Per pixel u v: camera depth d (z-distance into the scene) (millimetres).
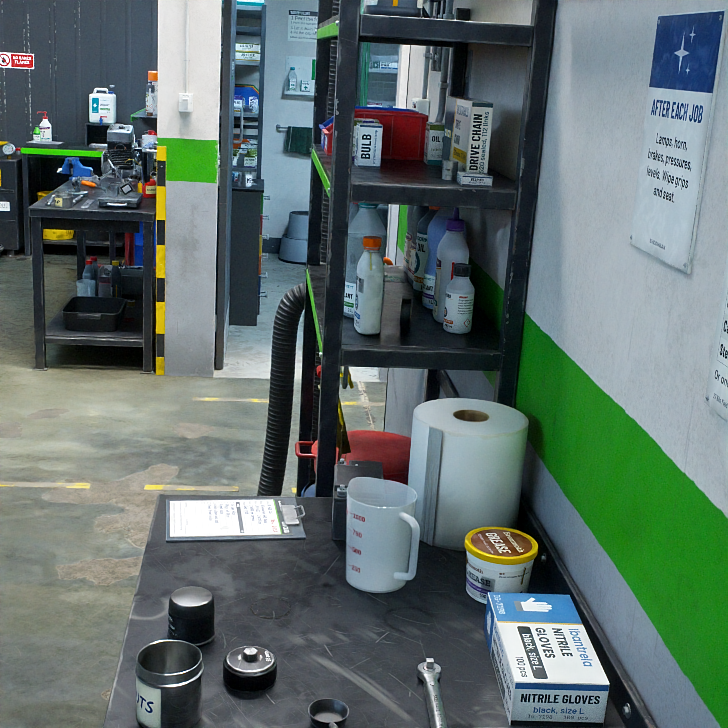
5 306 6819
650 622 1322
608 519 1491
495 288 2249
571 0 1749
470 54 2581
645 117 1382
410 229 2659
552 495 1774
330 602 1622
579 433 1637
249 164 7032
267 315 6996
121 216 5363
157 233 5377
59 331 5641
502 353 2009
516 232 1942
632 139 1441
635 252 1417
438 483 1800
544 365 1849
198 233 5398
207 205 5361
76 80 8582
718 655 1127
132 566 3538
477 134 2004
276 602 1612
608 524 1490
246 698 1368
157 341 5541
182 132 5246
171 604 1470
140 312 6141
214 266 5455
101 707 2776
